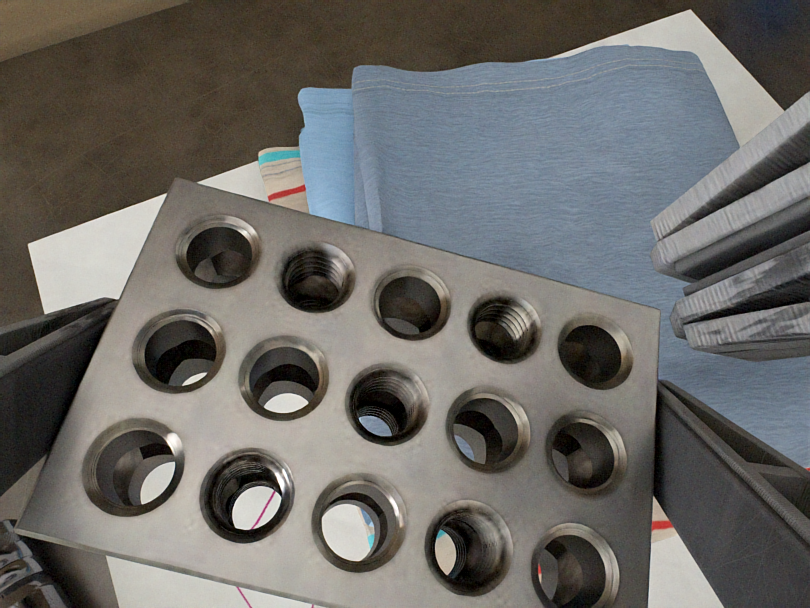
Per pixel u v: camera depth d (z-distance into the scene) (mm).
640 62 340
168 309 83
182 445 76
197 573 71
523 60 379
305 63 375
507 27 391
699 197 51
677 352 268
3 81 365
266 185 318
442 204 303
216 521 74
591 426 88
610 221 302
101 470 76
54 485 72
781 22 399
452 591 75
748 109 366
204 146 347
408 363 85
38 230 322
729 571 67
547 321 92
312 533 75
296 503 76
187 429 77
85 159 342
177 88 365
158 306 83
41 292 306
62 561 256
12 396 66
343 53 379
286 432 79
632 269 291
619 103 328
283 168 324
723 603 68
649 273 289
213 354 99
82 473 73
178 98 362
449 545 247
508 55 381
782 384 246
